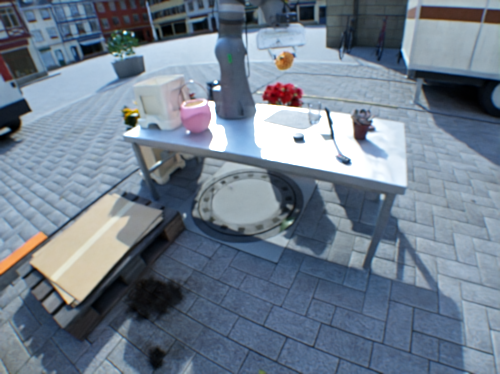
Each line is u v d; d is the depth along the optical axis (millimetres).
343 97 3128
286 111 1377
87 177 2090
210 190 1727
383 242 1211
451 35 2123
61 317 863
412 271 1042
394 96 3084
